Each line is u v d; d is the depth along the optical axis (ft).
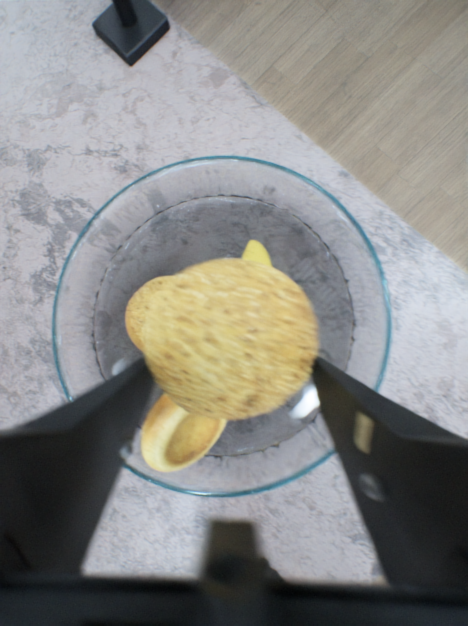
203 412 0.343
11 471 0.178
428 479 0.196
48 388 0.869
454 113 3.670
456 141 3.633
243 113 0.890
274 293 0.294
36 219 0.929
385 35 3.866
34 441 0.194
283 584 0.167
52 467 0.213
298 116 3.885
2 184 0.955
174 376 0.302
